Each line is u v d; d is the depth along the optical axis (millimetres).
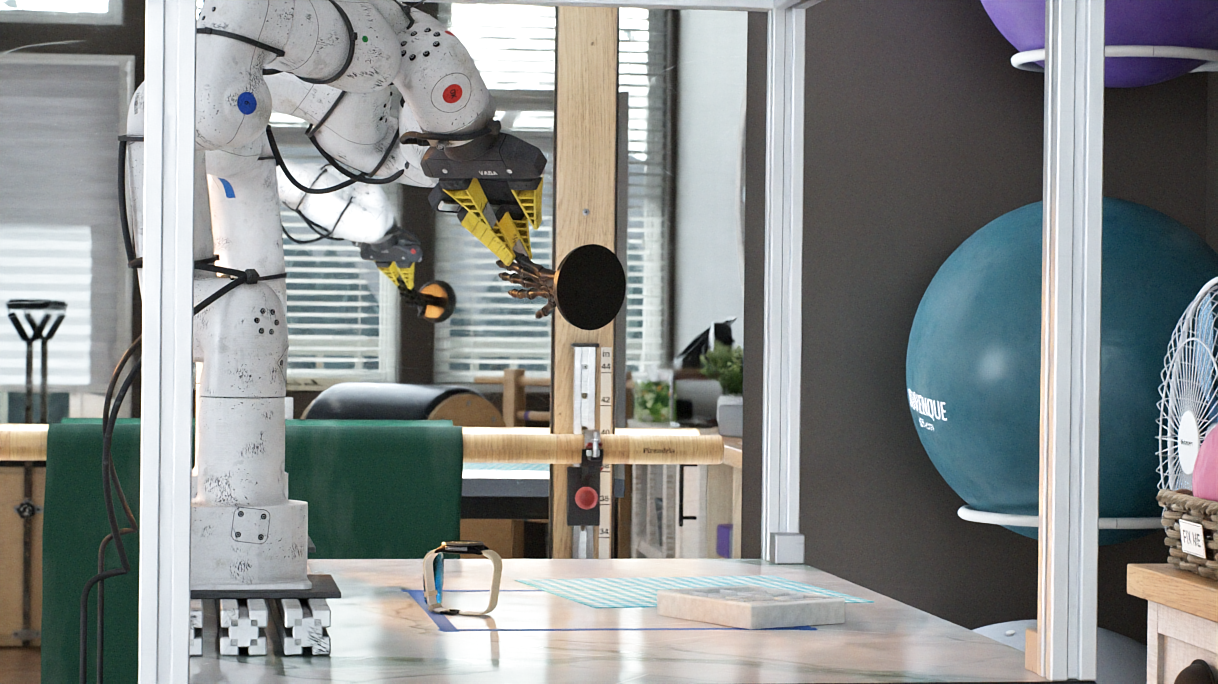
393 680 2313
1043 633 2382
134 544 4153
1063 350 2357
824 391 4442
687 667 2422
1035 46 4075
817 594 2819
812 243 4437
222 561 2581
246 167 3162
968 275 4013
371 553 4193
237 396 2605
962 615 4470
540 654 2503
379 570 3313
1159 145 4501
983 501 4048
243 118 2594
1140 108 4497
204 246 2725
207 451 2616
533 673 2369
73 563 4147
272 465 2621
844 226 4443
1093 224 2360
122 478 4153
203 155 2721
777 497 3501
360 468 4193
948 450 4031
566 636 2648
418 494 4200
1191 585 3061
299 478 4181
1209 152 4496
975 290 3984
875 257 4449
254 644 2467
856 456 4448
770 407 3499
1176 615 3182
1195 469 3145
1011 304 3933
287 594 2564
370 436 4206
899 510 4457
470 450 4228
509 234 3036
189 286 2249
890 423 4454
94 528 4148
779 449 3501
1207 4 3966
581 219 4375
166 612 2258
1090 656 2363
